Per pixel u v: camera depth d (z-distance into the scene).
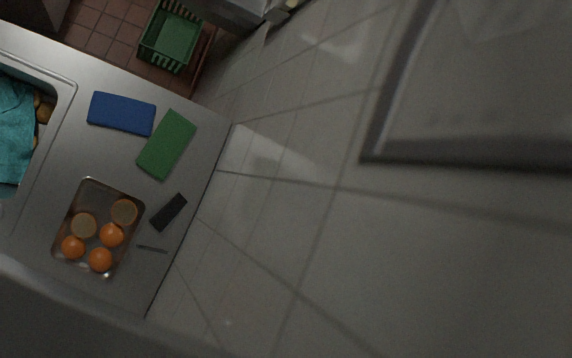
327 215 0.315
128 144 0.777
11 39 0.807
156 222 0.727
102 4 1.762
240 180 0.596
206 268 0.555
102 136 0.779
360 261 0.254
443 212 0.218
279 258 0.362
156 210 0.759
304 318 0.283
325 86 0.423
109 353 0.238
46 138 0.776
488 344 0.184
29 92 0.927
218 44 1.468
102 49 1.732
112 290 0.737
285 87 0.561
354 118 0.336
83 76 0.795
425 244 0.219
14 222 0.752
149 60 1.690
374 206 0.264
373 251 0.248
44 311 0.242
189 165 0.771
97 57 1.727
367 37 0.373
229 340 0.376
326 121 0.389
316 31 0.515
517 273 0.185
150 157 0.756
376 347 0.222
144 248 0.739
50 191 0.765
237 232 0.508
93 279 0.741
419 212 0.230
